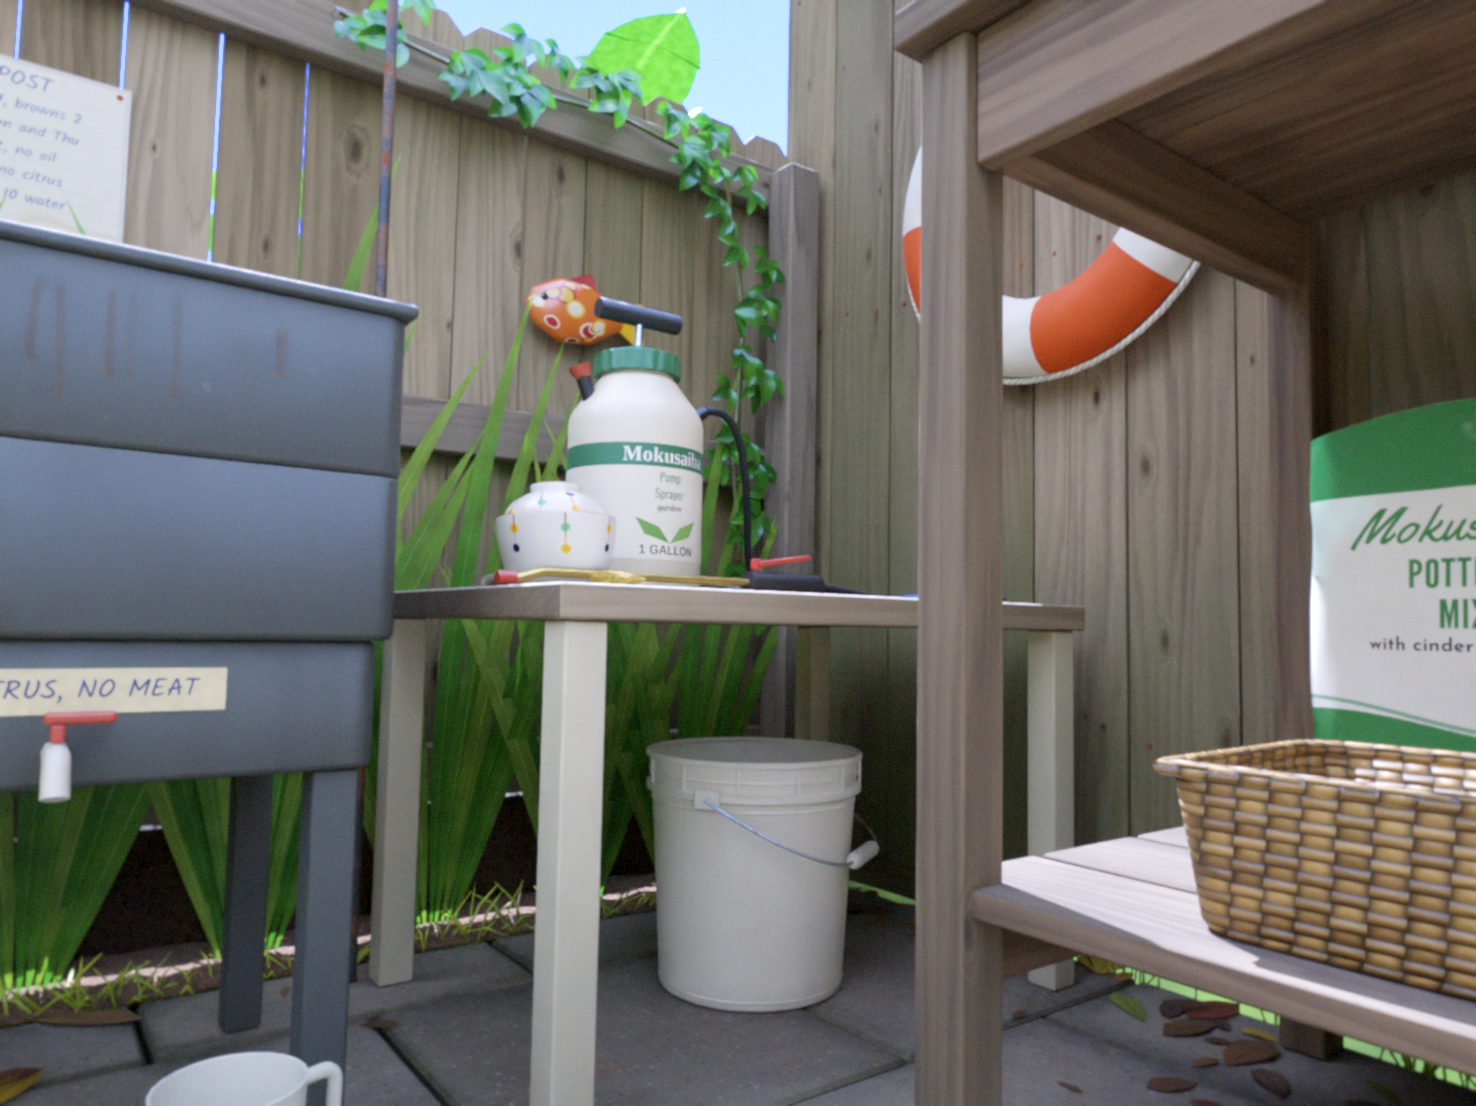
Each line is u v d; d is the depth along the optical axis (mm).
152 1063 940
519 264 1506
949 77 717
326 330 758
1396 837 499
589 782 797
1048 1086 906
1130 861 767
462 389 1358
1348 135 849
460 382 1443
